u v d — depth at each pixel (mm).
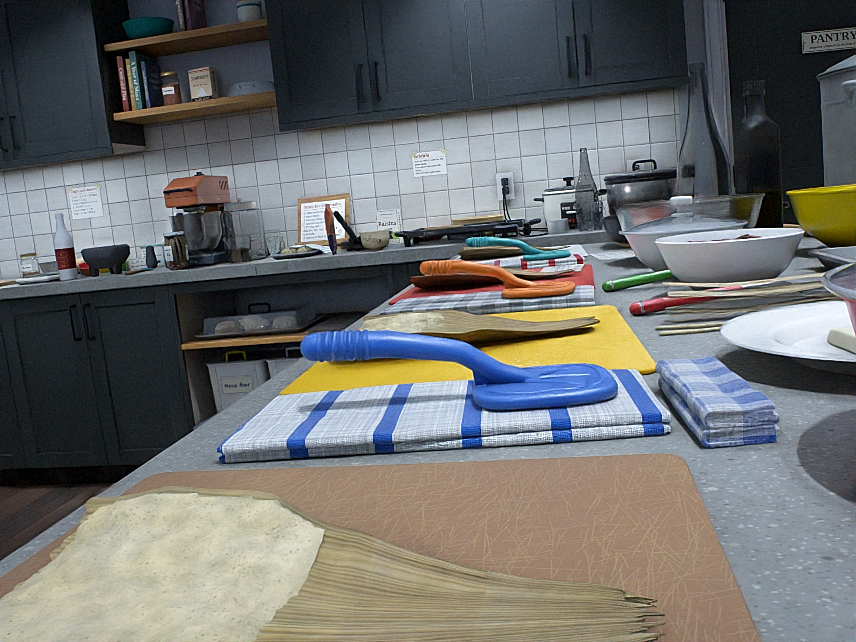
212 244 3322
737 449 359
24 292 3254
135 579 265
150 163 3755
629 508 297
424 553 277
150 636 228
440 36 3145
